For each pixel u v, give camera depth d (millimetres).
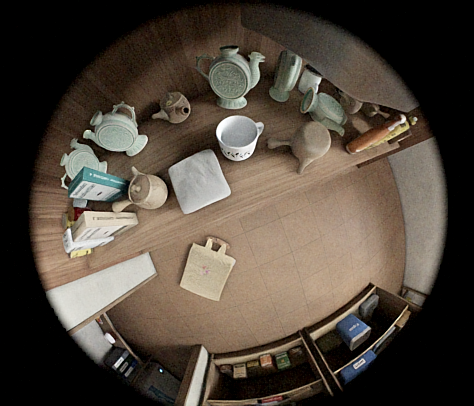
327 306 722
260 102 320
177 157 313
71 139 161
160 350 709
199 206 268
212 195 267
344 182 785
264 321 731
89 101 123
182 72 222
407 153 503
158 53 131
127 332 724
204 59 203
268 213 783
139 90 208
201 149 312
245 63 174
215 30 118
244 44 177
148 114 310
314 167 303
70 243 140
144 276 641
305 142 217
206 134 315
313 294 736
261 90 324
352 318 555
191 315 745
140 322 738
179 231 299
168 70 196
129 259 584
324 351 462
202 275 736
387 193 767
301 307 731
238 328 731
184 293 758
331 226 767
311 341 567
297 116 315
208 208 302
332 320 632
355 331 429
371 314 595
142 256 706
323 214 774
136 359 507
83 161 214
